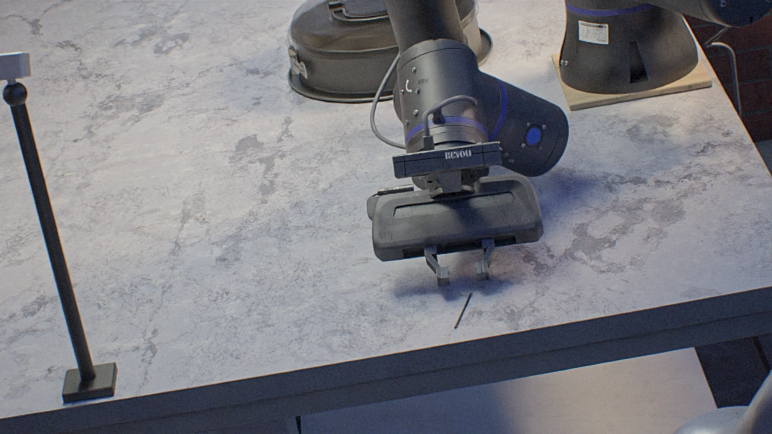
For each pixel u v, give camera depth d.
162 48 3.357
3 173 2.976
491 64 3.041
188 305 2.482
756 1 2.640
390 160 2.780
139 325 2.455
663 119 2.750
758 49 4.445
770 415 0.776
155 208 2.766
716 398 3.583
